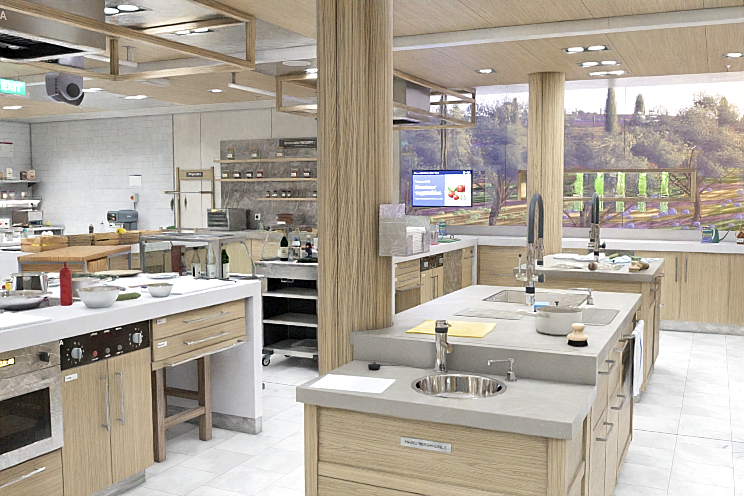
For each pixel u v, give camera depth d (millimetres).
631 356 3450
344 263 2888
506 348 2572
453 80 6741
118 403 3371
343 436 2414
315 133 9606
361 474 2384
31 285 3518
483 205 8679
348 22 2806
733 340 7064
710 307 7327
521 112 8401
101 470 3286
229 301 4126
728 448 4089
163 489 3550
